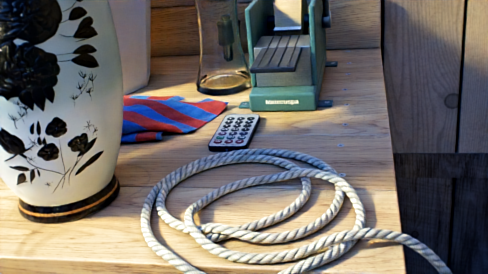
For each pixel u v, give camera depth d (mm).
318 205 581
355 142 711
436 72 1130
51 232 581
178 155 724
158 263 515
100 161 585
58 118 527
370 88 887
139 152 745
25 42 492
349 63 1017
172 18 1147
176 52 1176
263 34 914
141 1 936
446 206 1249
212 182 648
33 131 525
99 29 539
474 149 1183
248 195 613
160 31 1164
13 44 489
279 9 894
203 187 642
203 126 807
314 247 497
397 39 1118
